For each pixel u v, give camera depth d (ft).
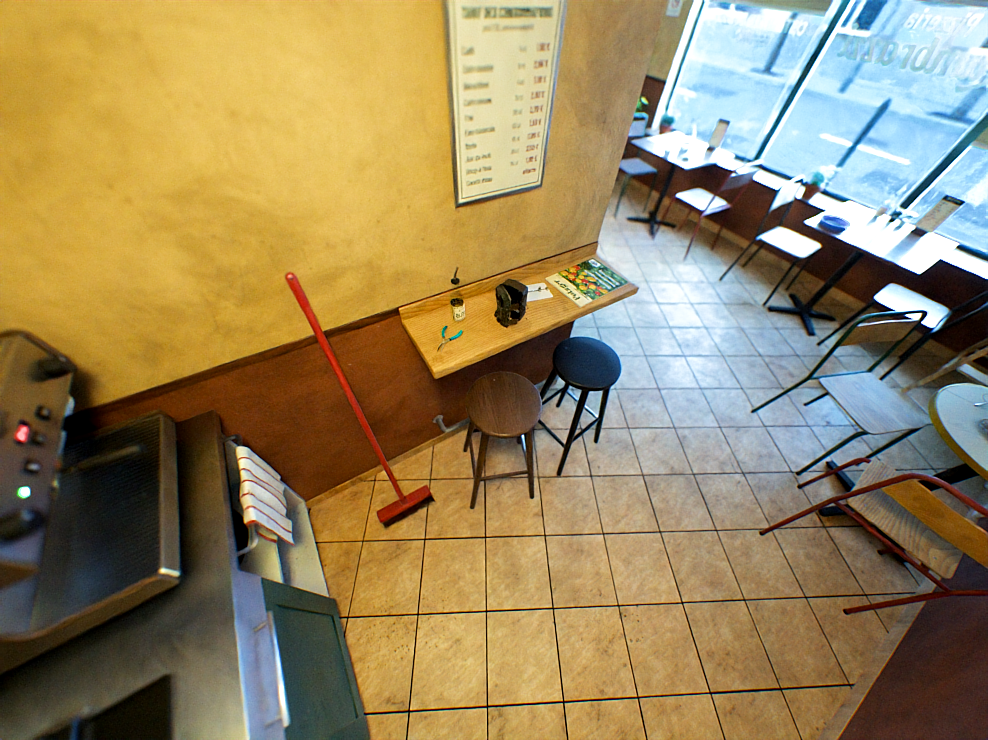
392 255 3.350
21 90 1.683
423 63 2.445
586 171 3.911
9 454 1.806
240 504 4.136
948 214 7.175
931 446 6.998
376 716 4.202
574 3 2.688
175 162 2.131
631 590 5.163
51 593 2.248
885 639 4.893
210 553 2.657
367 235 3.084
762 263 11.072
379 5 2.131
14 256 2.046
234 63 1.983
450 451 6.456
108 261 2.283
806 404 7.465
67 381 2.355
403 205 3.069
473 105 2.768
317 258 2.990
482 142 3.012
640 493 6.111
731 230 11.746
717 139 10.237
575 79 3.109
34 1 1.548
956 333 8.315
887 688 4.223
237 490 4.239
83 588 2.198
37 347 2.243
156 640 2.318
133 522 2.454
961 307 7.398
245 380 3.432
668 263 10.826
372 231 3.083
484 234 3.761
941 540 4.382
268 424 3.987
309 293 3.169
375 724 4.159
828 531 5.839
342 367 3.987
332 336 3.600
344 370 4.035
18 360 2.078
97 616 2.175
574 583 5.187
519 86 2.855
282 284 2.984
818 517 5.984
